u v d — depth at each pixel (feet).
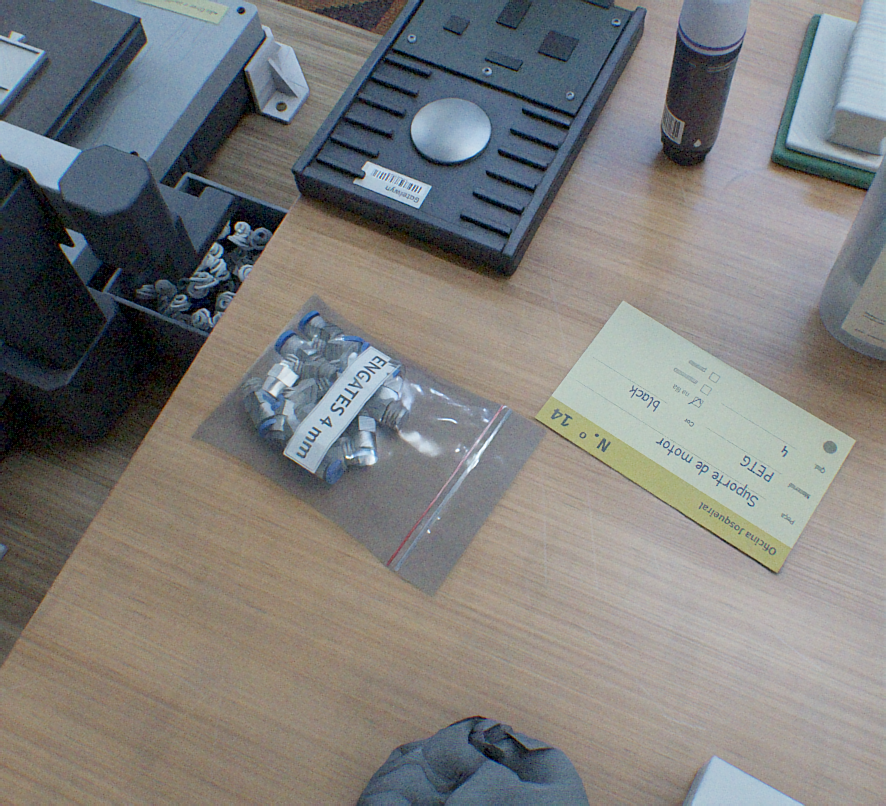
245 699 1.203
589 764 1.180
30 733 1.180
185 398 1.368
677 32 1.372
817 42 1.617
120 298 1.999
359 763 1.175
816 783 1.176
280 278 1.452
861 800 1.169
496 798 1.081
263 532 1.291
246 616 1.245
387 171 1.485
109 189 1.554
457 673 1.221
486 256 1.440
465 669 1.224
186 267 1.800
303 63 2.533
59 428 2.048
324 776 1.168
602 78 1.557
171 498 1.307
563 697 1.212
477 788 1.075
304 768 1.171
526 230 1.435
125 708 1.195
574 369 1.397
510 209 1.460
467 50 1.581
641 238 1.495
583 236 1.494
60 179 1.562
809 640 1.247
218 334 1.411
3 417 1.975
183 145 2.224
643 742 1.192
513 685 1.217
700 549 1.294
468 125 1.514
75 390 1.890
